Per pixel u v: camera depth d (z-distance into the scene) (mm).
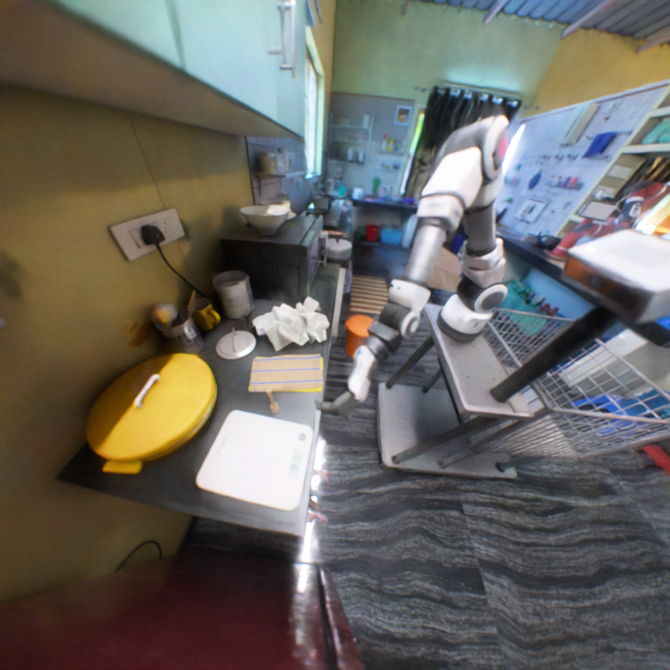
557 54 2332
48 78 216
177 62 196
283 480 370
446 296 2639
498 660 590
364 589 720
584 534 860
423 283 372
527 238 2510
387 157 3460
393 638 627
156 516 601
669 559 783
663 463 1077
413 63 2604
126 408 365
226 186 788
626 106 1563
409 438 1075
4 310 261
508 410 490
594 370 1328
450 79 2667
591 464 1116
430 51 2500
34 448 307
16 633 189
